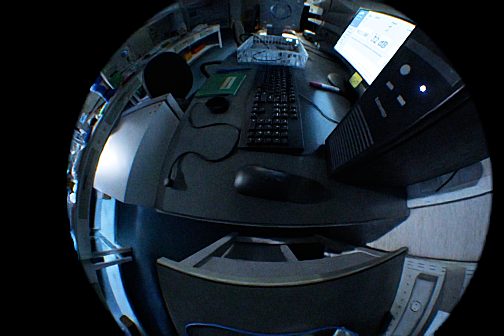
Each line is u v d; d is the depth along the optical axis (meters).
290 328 0.170
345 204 0.257
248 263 0.368
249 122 0.259
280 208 0.236
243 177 0.208
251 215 0.226
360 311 0.193
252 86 0.295
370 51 0.167
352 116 0.163
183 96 0.661
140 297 0.487
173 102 0.306
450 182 0.135
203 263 0.298
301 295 0.199
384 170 0.176
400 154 0.114
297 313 0.185
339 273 0.233
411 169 0.149
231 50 1.770
